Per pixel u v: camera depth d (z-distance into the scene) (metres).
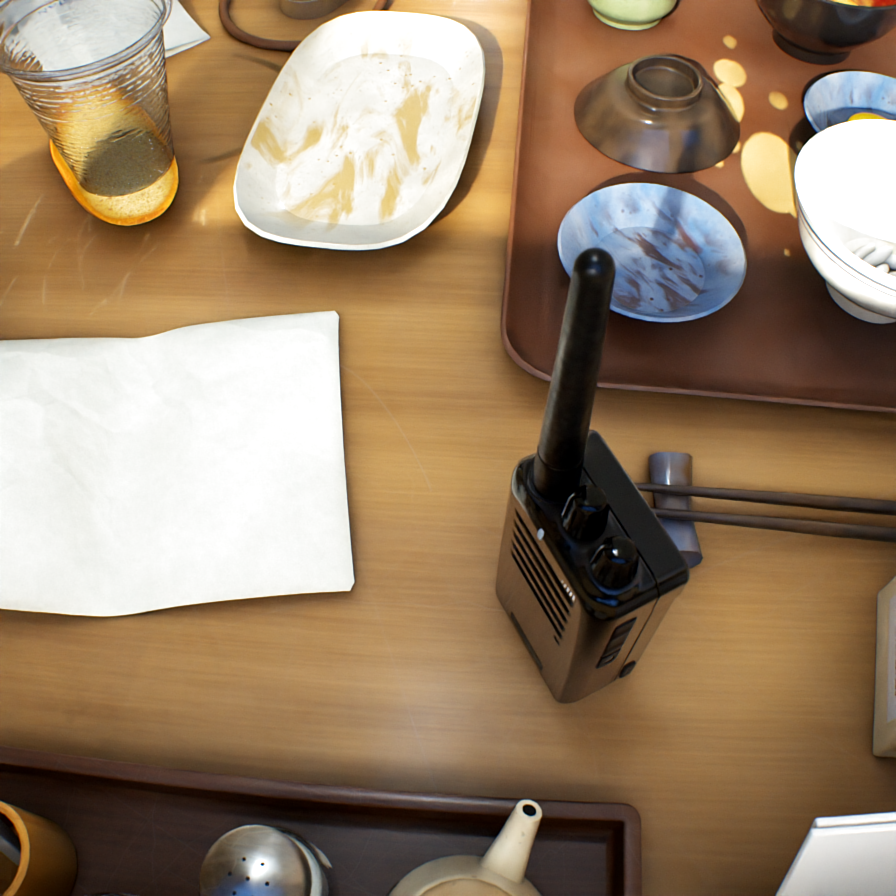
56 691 0.331
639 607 0.249
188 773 0.290
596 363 0.208
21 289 0.444
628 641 0.279
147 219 0.441
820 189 0.418
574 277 0.187
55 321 0.432
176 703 0.329
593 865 0.291
